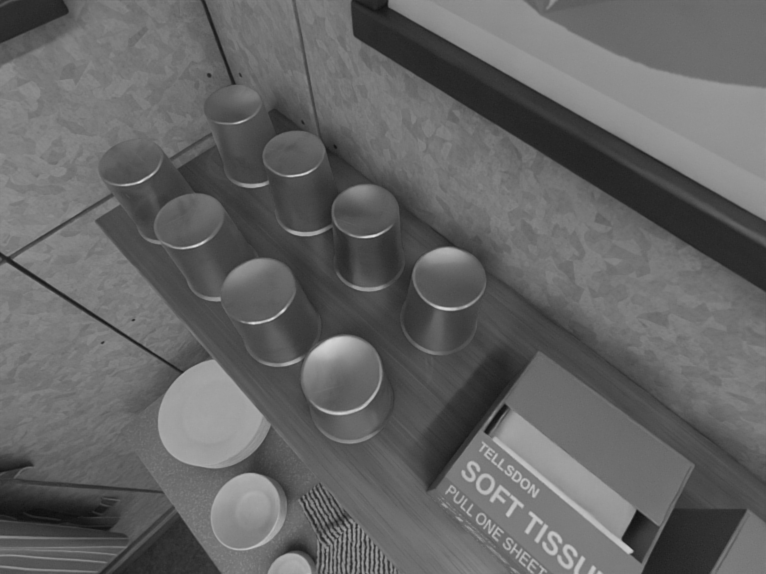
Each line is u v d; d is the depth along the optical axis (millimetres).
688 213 222
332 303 422
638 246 286
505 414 310
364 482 347
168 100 547
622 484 269
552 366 305
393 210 370
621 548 253
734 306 264
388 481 347
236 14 468
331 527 748
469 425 368
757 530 258
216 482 812
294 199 413
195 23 511
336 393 296
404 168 429
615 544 254
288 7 391
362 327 410
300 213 430
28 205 504
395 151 421
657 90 205
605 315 356
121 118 518
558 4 212
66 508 974
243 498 745
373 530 331
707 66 185
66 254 578
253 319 322
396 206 371
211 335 406
